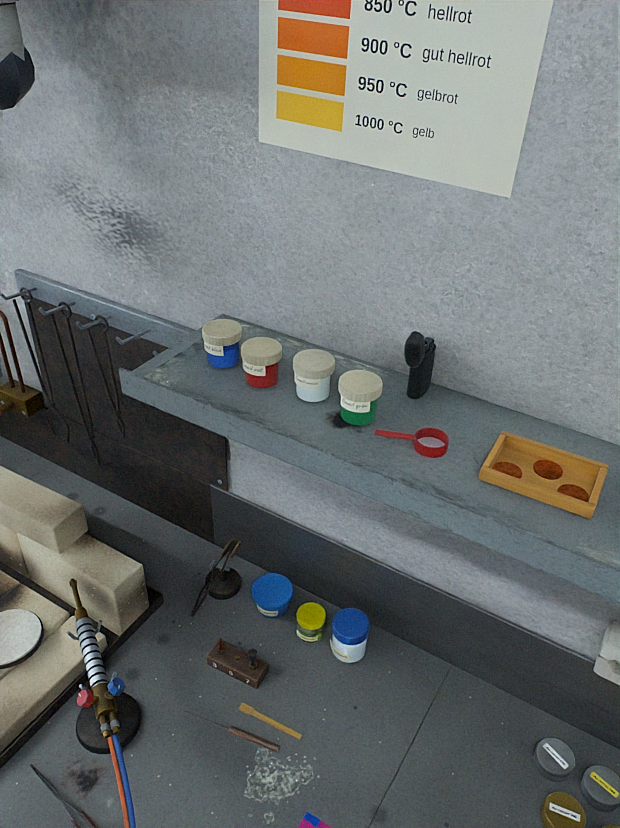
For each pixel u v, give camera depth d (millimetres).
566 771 922
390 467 708
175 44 800
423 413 786
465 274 749
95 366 1190
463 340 790
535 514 657
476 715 1006
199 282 967
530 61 613
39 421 1382
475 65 639
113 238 1016
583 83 602
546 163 650
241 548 1222
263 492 1124
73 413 1303
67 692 1000
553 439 753
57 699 986
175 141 868
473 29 625
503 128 653
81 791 905
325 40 702
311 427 759
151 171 914
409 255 773
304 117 756
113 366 1162
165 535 1279
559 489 679
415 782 926
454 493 678
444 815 893
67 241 1075
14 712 956
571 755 940
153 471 1251
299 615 1083
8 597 1114
